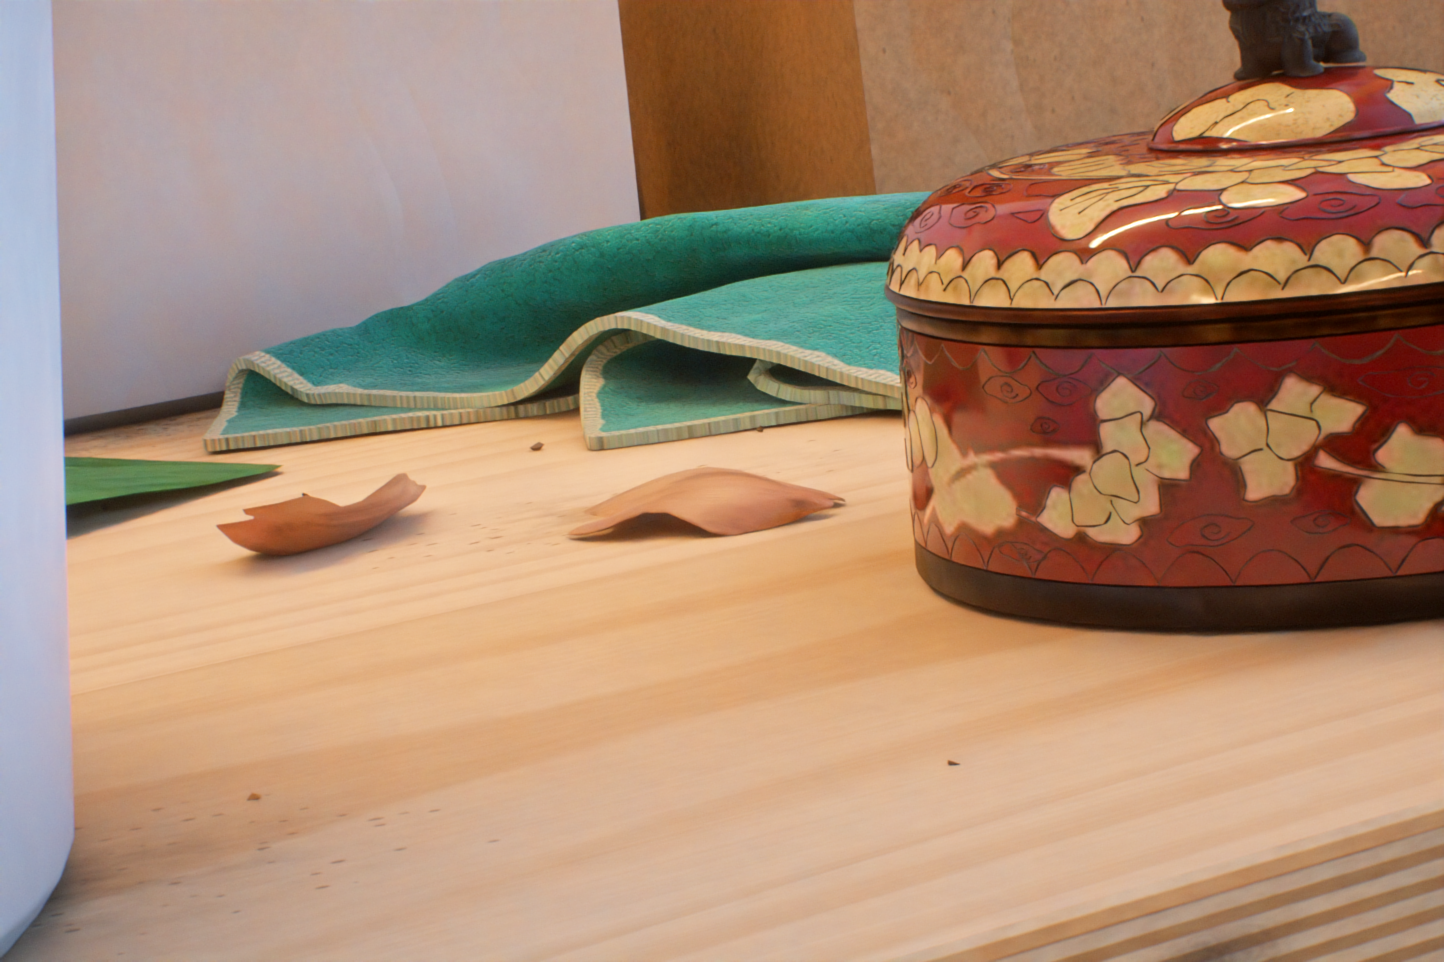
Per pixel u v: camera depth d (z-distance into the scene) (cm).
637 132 84.0
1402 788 33.5
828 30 74.9
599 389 62.6
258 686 44.2
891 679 40.5
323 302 71.5
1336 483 39.9
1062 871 32.1
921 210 45.0
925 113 74.5
